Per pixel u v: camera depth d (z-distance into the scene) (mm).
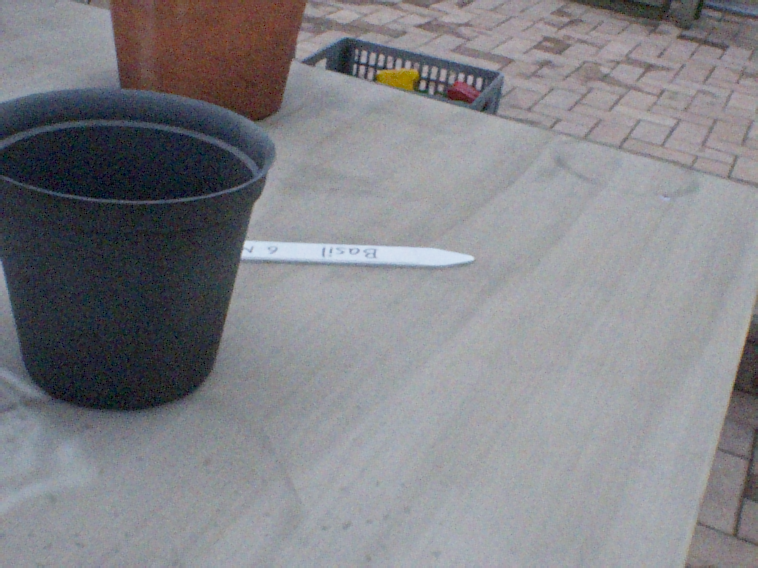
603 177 579
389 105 638
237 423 333
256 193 313
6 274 316
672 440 359
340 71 2437
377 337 392
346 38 2407
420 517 305
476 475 326
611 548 305
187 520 290
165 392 331
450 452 335
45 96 341
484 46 3905
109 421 325
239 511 297
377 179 530
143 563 274
